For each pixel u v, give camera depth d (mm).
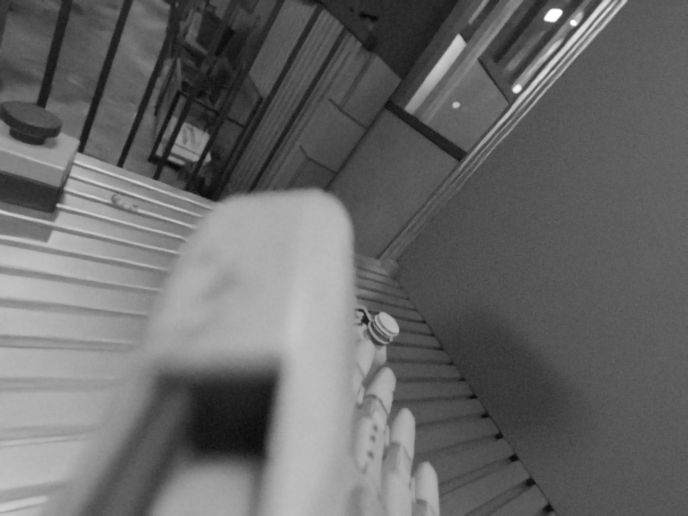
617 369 428
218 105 2858
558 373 474
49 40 2460
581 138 535
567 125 557
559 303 497
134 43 3782
